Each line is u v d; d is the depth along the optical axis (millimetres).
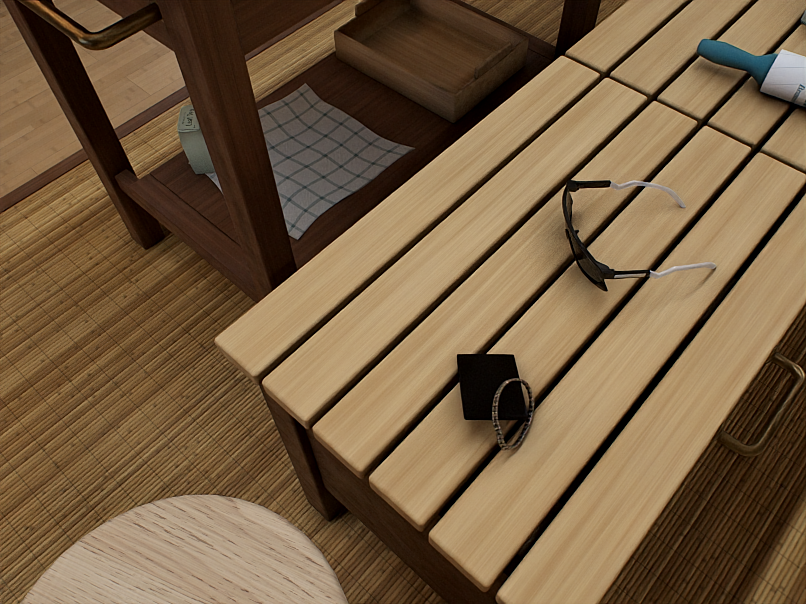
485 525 513
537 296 651
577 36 1125
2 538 938
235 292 1166
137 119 1421
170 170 1055
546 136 752
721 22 866
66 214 1274
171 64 1524
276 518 520
